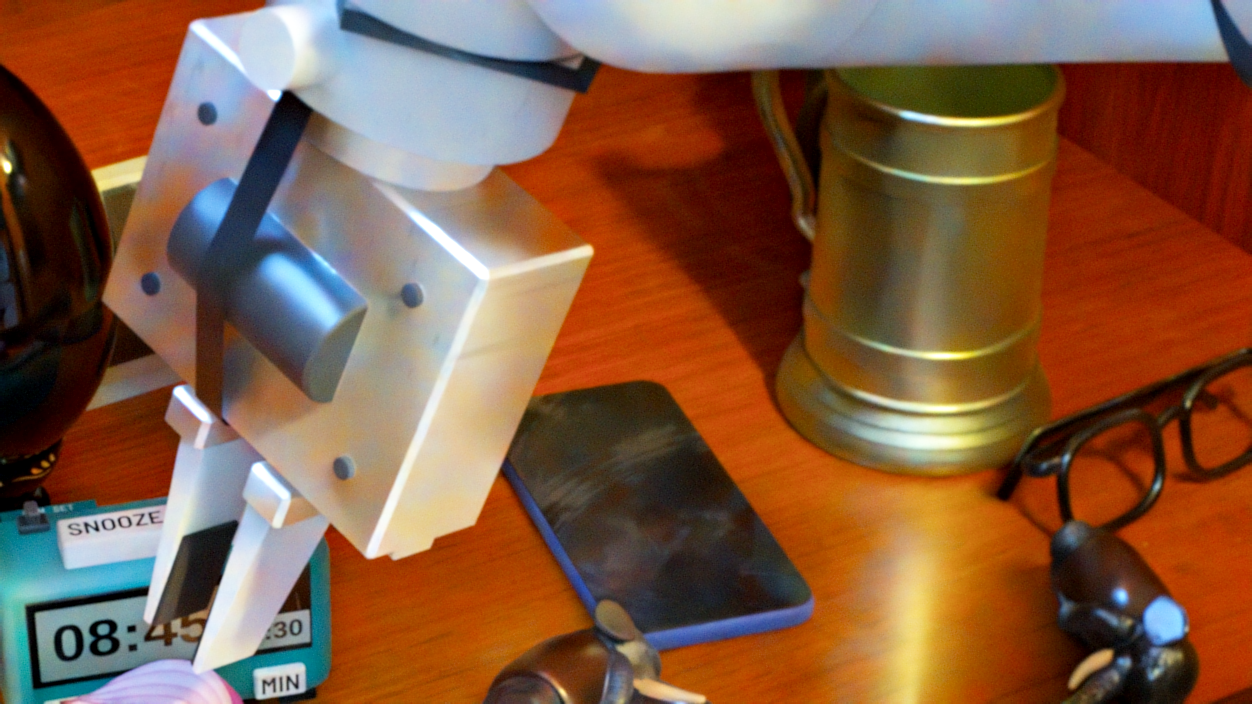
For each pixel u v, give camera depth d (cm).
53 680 87.5
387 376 67.3
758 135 121.9
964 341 97.1
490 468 70.4
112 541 85.9
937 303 96.3
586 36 54.4
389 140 63.8
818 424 100.8
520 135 64.4
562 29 55.1
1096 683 86.8
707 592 92.9
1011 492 97.6
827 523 97.4
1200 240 113.3
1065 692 89.2
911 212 94.6
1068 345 106.7
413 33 62.0
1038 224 96.1
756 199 117.0
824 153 97.0
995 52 59.1
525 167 120.0
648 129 122.6
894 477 99.6
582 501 97.5
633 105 124.6
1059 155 119.7
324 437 69.6
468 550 97.0
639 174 119.1
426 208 65.5
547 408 102.5
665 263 112.8
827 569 95.2
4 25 133.8
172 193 71.3
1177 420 102.1
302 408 69.9
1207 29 54.9
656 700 87.3
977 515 97.5
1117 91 116.9
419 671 91.6
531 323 66.8
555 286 66.3
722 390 104.8
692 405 104.0
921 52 57.8
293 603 87.6
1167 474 99.2
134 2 136.0
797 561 95.7
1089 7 57.3
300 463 70.5
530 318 66.6
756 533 95.5
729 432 102.4
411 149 63.8
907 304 96.6
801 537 96.8
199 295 69.6
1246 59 49.4
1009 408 99.2
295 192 68.0
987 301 96.3
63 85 128.6
